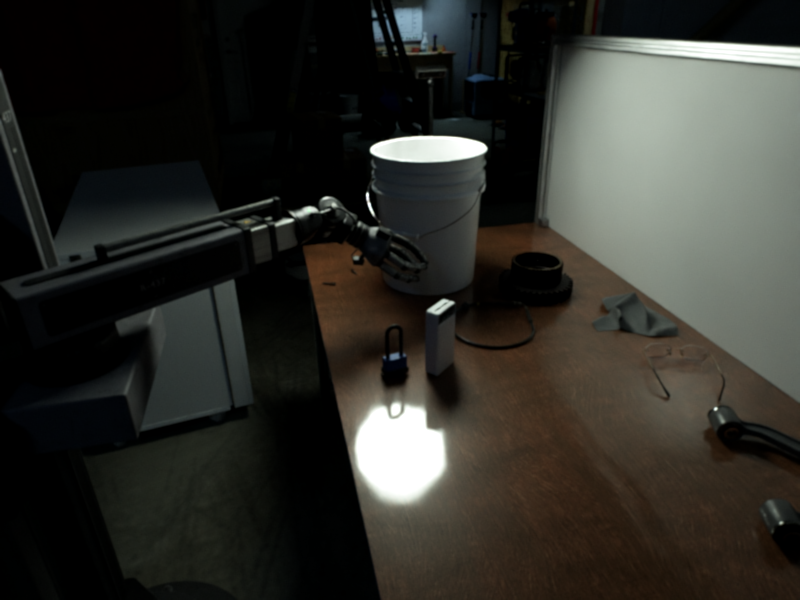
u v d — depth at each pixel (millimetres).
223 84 8242
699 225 1288
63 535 1235
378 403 1118
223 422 2246
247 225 1136
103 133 4212
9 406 863
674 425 1038
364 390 1157
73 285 893
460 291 1556
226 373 2131
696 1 2129
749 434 987
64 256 1759
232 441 2144
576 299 1497
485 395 1132
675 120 1324
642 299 1488
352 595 1563
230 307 2030
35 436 880
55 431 884
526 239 1897
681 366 1207
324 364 2057
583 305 1466
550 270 1460
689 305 1351
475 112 8347
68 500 1200
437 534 834
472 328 1373
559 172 1884
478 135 7315
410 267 1309
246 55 8241
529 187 5115
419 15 8431
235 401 2193
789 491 891
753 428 993
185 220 2023
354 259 1371
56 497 1190
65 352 902
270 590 1583
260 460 2048
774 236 1097
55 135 4145
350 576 1616
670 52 1272
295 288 3262
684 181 1319
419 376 1197
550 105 1843
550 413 1077
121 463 2052
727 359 1227
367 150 6669
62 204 4343
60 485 1180
